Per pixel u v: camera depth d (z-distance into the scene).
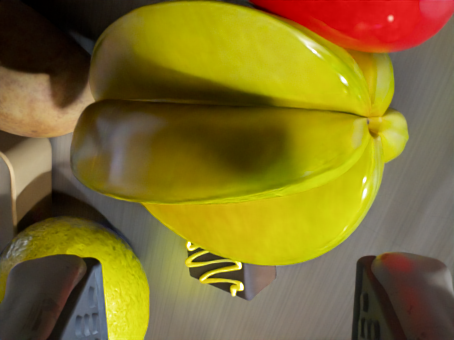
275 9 0.172
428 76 0.209
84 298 0.099
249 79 0.180
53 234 0.302
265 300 0.299
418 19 0.157
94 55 0.224
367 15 0.155
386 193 0.238
